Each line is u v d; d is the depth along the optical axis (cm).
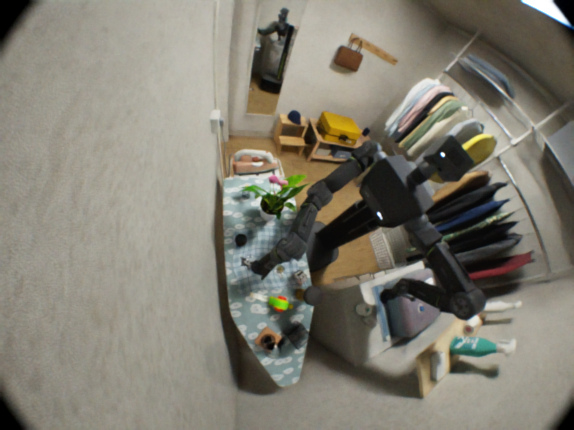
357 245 196.6
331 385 58.0
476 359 35.8
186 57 23.3
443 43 94.7
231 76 137.8
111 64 7.0
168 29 13.5
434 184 151.2
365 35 108.8
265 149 217.3
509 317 44.1
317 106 192.3
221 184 126.0
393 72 146.5
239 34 100.7
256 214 80.5
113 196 10.7
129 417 5.6
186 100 28.9
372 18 91.9
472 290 33.7
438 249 45.6
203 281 44.1
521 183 69.1
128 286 11.7
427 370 37.2
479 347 32.4
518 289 59.1
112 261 10.0
